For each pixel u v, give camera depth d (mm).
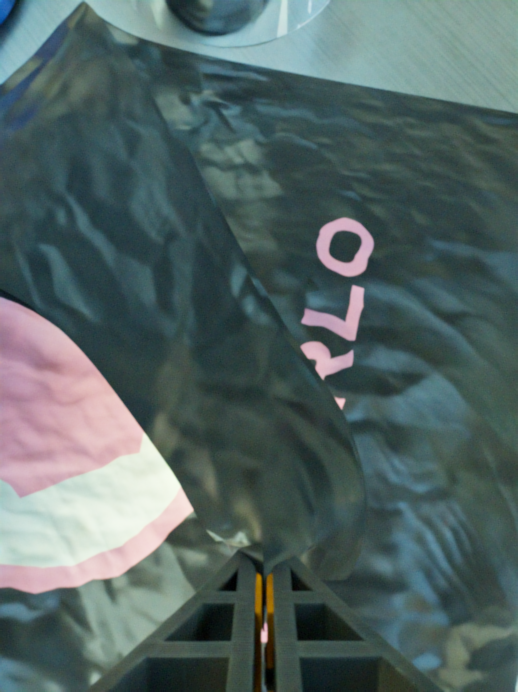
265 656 99
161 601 177
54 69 199
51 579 192
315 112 235
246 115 235
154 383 153
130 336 161
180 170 189
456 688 165
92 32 204
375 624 164
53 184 180
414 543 172
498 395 195
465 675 167
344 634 89
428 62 247
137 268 173
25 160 182
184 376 155
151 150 189
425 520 175
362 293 192
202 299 173
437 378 188
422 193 216
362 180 217
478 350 196
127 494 193
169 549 181
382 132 230
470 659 169
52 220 174
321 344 184
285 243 199
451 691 164
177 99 238
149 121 193
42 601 190
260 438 137
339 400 181
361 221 205
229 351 163
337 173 219
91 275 168
